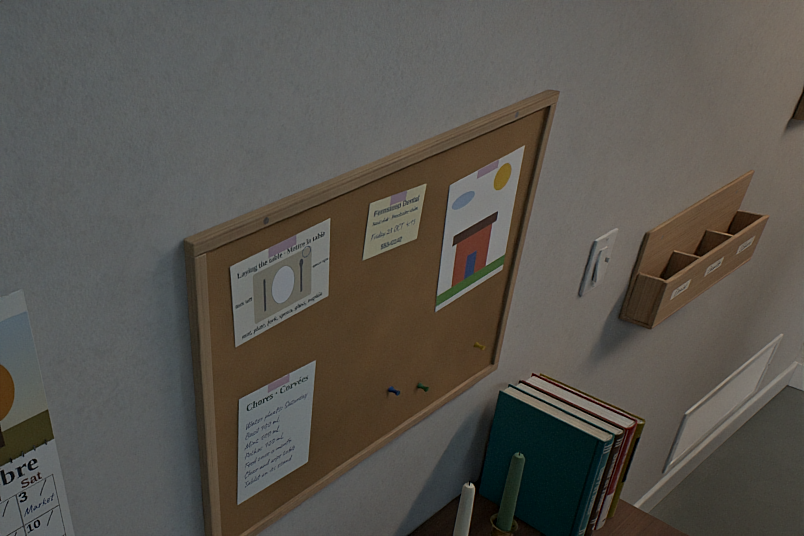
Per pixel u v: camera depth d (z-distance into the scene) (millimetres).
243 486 899
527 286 1206
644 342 1685
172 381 762
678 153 1350
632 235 1384
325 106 740
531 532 1291
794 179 1829
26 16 514
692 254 1603
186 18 596
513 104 947
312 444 964
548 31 934
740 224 1657
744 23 1279
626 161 1235
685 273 1457
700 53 1228
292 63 688
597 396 1644
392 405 1059
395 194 852
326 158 773
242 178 707
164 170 643
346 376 950
